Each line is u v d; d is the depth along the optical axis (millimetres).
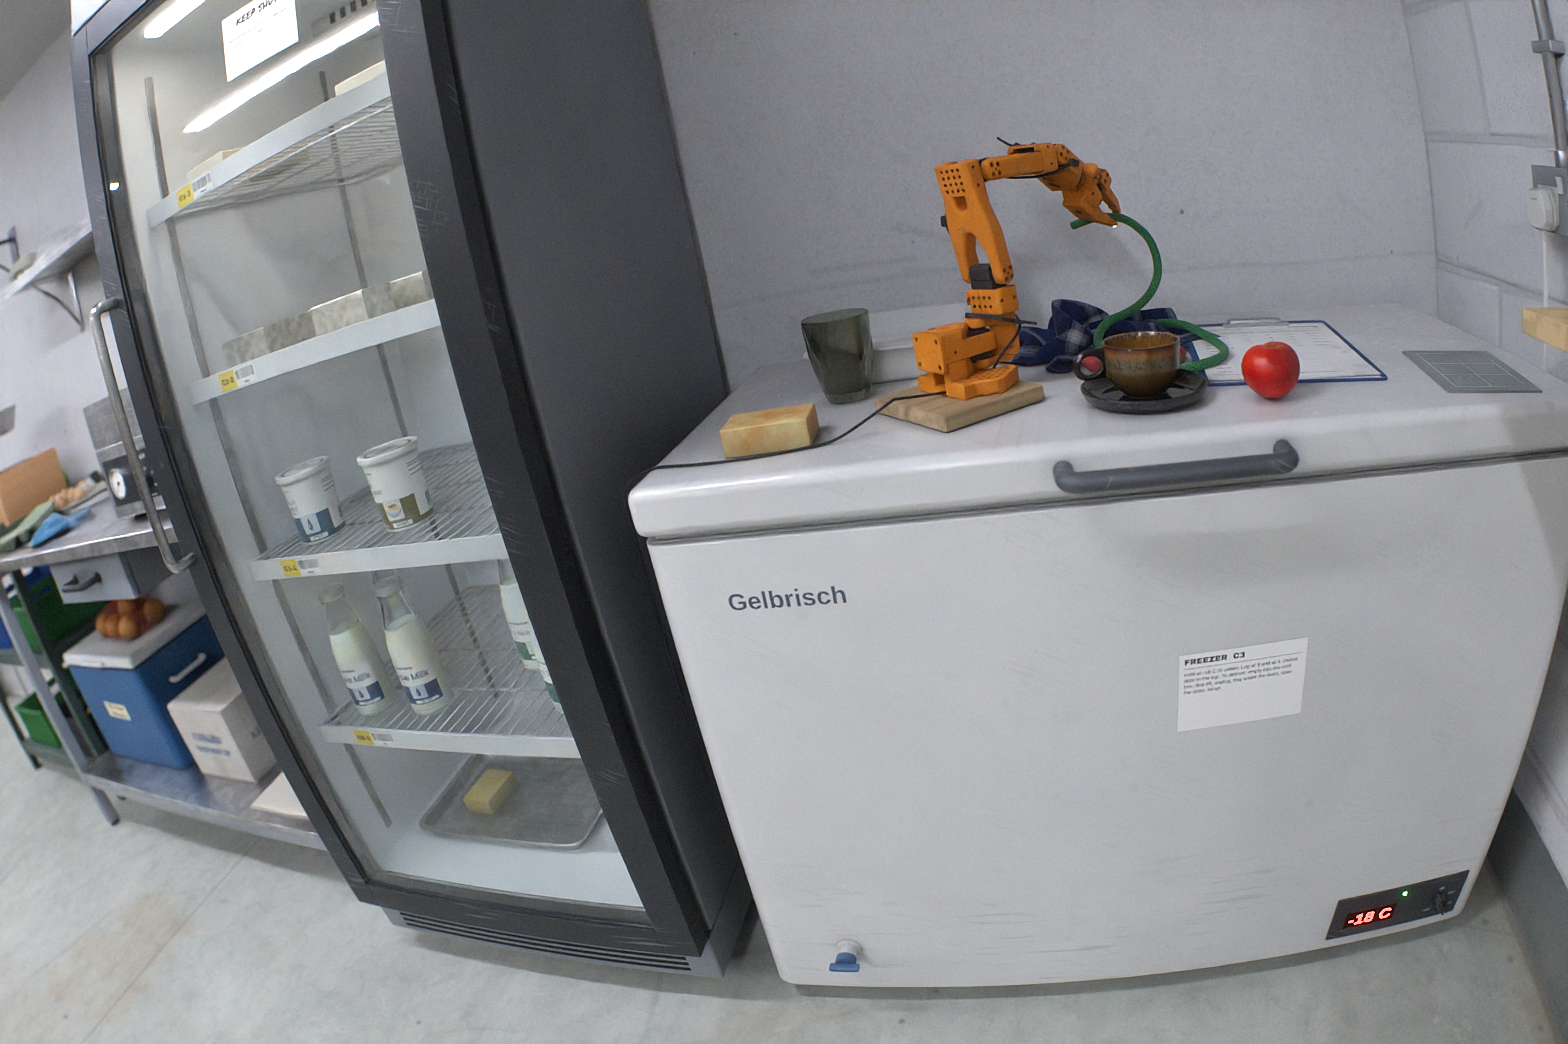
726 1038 1138
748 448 913
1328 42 1025
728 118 1318
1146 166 1200
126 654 1632
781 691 944
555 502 907
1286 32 1041
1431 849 844
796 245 1383
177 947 1379
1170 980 1049
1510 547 680
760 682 946
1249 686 817
